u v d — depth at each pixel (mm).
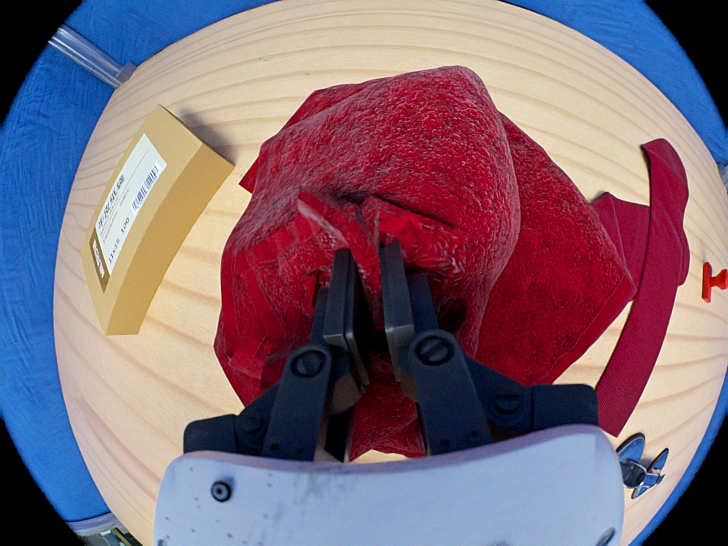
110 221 169
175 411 187
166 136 164
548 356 134
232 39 232
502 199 110
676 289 115
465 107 111
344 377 68
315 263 102
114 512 225
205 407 182
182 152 156
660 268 123
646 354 121
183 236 196
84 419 234
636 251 133
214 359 183
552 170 142
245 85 210
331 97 180
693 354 96
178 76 244
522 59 166
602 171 146
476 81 116
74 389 243
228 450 54
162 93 246
